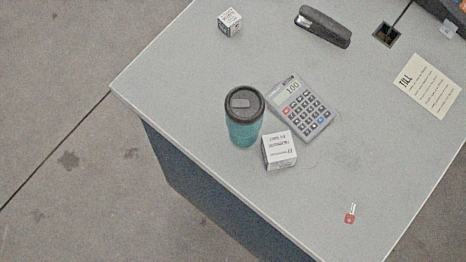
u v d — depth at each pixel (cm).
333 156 126.3
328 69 134.1
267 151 120.8
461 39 137.1
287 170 125.3
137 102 131.6
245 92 113.8
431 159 125.7
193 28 138.5
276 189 123.8
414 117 129.4
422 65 134.1
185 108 130.9
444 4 133.0
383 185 123.7
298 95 129.9
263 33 137.8
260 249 177.5
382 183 123.9
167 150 157.0
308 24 137.5
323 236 119.9
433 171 124.6
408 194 122.8
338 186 123.8
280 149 121.0
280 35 137.5
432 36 137.4
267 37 137.3
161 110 130.8
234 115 111.2
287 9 140.2
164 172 192.3
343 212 121.7
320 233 120.1
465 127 128.4
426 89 131.8
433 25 138.6
